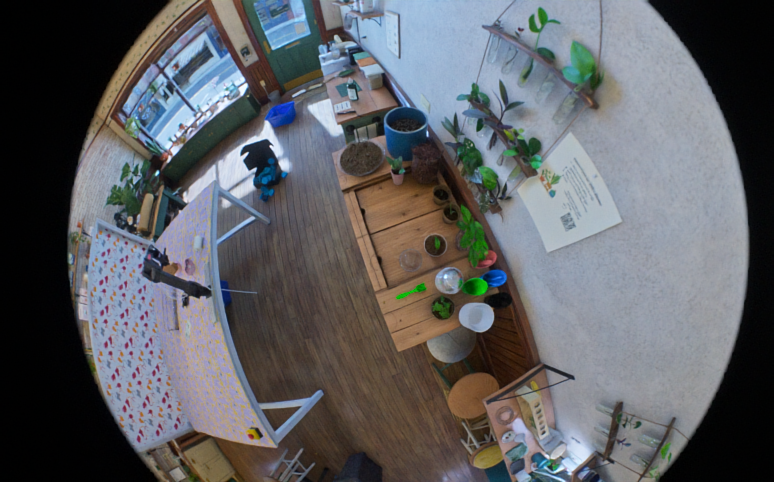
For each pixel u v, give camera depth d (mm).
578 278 393
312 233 1744
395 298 784
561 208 394
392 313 769
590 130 225
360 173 895
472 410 867
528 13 151
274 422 1220
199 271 769
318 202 1823
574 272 405
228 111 1772
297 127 2117
